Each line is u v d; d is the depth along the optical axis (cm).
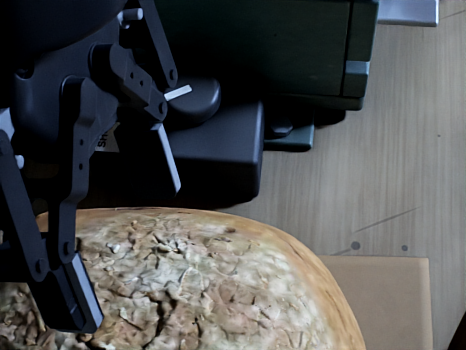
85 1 35.2
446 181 62.5
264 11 55.7
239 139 59.0
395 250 60.5
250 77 61.6
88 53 39.8
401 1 62.2
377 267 60.0
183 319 47.6
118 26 42.1
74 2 35.0
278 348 47.8
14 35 34.8
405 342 57.9
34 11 34.5
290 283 50.2
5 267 36.3
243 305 48.2
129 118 45.7
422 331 58.1
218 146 58.8
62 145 37.8
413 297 59.1
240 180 60.1
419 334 58.1
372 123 64.5
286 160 63.4
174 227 51.9
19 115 36.0
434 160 63.2
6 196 34.6
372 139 64.0
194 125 59.3
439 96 65.3
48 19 34.8
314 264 53.6
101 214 53.7
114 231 51.8
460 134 64.0
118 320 47.7
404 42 67.3
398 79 66.0
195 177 60.3
